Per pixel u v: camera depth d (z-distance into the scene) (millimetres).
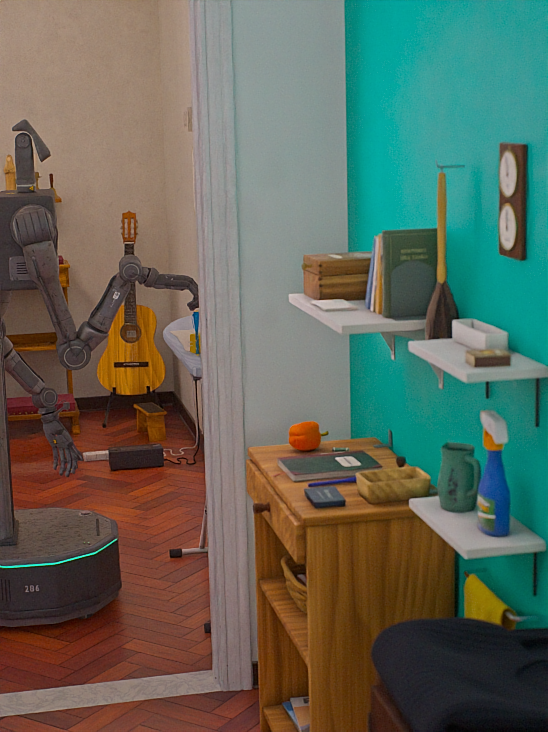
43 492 5869
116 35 7075
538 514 2486
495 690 2114
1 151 7060
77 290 7284
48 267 4052
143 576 4793
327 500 2894
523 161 2421
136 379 7081
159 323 7417
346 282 3158
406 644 2216
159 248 7338
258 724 3631
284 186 3607
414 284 2891
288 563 3423
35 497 5797
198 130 3573
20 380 4705
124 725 3645
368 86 3381
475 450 2794
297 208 3626
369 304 3020
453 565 2932
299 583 3211
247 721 3650
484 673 2162
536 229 2407
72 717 3701
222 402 3675
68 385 7150
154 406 6807
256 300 3650
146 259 7334
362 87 3434
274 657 3515
